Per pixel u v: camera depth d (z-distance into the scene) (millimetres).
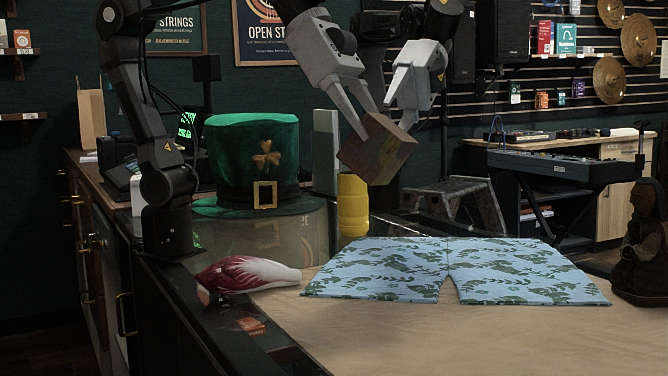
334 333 706
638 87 5020
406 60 935
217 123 1338
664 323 702
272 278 849
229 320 779
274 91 3625
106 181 1808
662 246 757
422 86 965
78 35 3108
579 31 4634
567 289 809
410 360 632
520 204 3845
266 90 3601
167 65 3327
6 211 3076
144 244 1060
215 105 3477
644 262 756
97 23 986
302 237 1718
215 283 821
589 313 739
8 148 3039
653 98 5123
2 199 3060
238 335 732
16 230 3109
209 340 734
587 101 4779
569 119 4746
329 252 1764
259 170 1332
